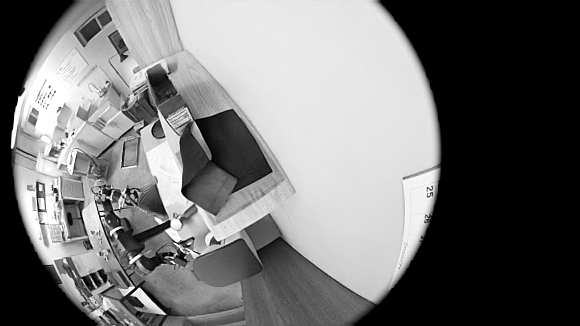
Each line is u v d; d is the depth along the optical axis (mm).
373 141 58
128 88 1631
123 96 1624
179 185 725
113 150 1814
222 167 281
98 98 1212
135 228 1388
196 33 273
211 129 312
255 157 287
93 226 712
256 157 287
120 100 1522
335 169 126
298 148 193
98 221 747
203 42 279
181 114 244
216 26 175
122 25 197
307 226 267
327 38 50
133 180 1636
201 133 308
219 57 263
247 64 191
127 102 1462
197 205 257
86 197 1478
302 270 292
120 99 1531
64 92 546
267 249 628
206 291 1059
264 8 73
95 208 794
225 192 250
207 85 367
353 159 91
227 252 337
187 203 703
